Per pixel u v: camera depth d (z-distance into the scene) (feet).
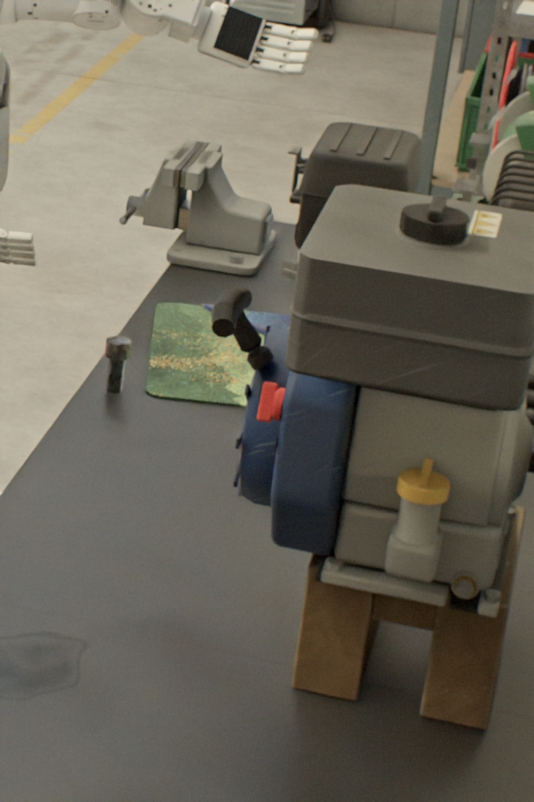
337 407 5.613
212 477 7.458
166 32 26.931
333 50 26.656
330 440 5.645
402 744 5.887
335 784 5.673
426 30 27.981
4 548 6.830
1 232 8.290
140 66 25.137
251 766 5.726
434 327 5.213
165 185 9.521
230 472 7.509
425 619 5.966
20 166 20.912
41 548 6.849
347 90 24.764
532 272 5.270
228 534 7.043
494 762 5.834
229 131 22.694
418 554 5.628
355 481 5.774
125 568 6.760
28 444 14.654
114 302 17.452
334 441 5.642
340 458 5.667
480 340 5.188
